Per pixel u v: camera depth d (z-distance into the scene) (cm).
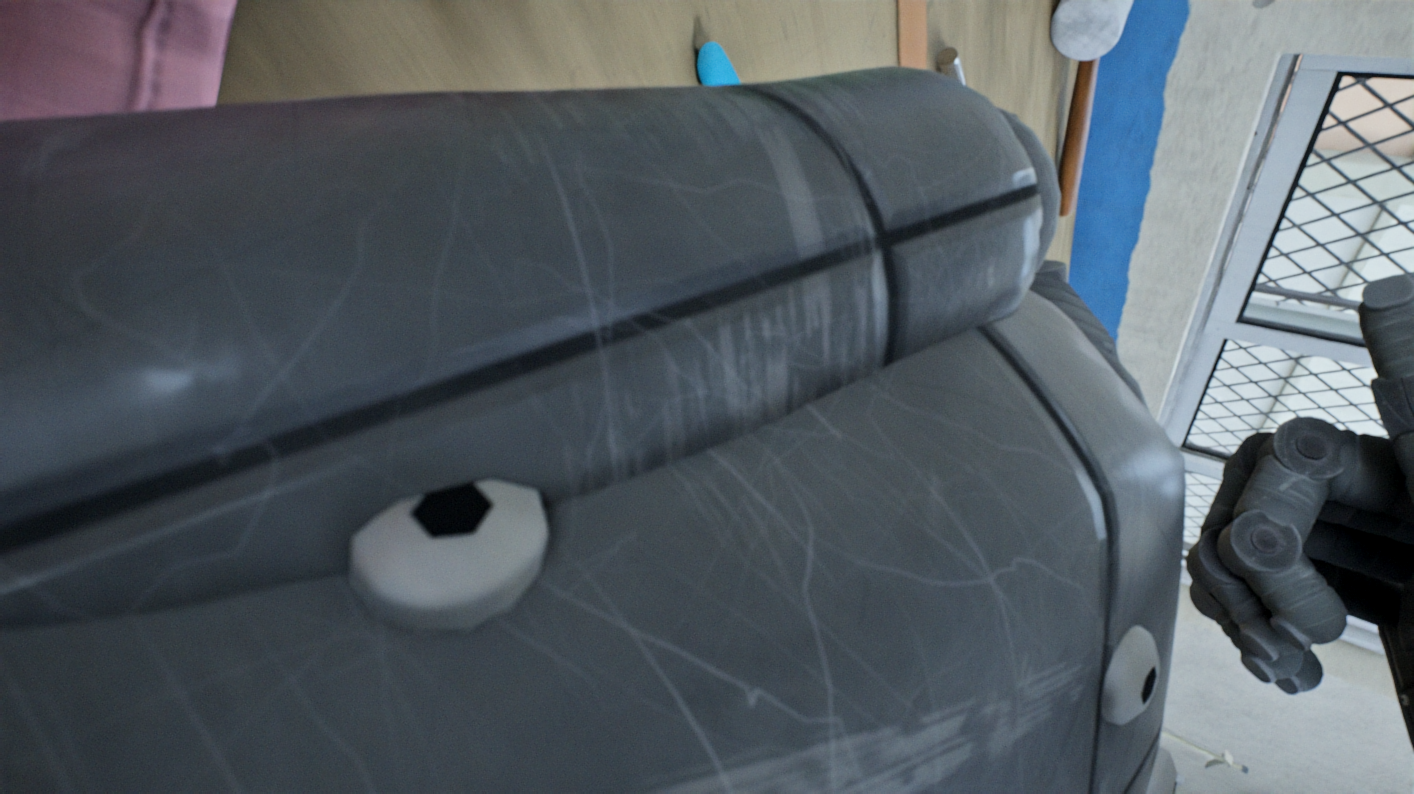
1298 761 224.1
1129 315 109.9
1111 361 5.2
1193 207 90.2
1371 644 169.9
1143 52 78.3
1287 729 208.2
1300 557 15.3
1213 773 277.6
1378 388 14.6
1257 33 71.6
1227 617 17.9
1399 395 14.2
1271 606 15.4
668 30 19.0
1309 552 18.7
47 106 9.2
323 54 12.0
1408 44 66.4
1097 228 99.9
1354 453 15.6
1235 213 99.4
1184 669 209.7
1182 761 284.9
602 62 17.3
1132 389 5.1
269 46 11.3
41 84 9.1
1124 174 91.2
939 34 36.0
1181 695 227.6
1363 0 65.5
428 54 13.5
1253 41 72.4
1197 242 93.9
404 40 13.1
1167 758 5.4
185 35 10.3
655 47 18.8
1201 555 17.1
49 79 9.2
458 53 14.1
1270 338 114.0
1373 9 65.6
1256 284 107.7
